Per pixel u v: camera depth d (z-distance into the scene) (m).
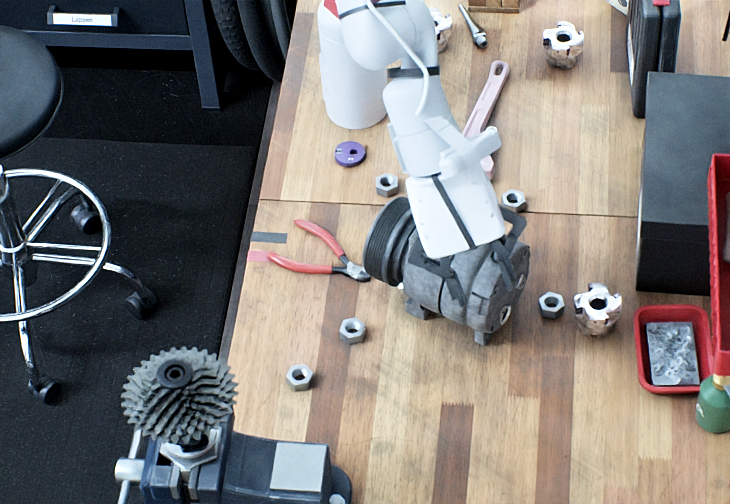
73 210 3.498
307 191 2.440
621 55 2.585
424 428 2.169
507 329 2.264
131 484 2.068
